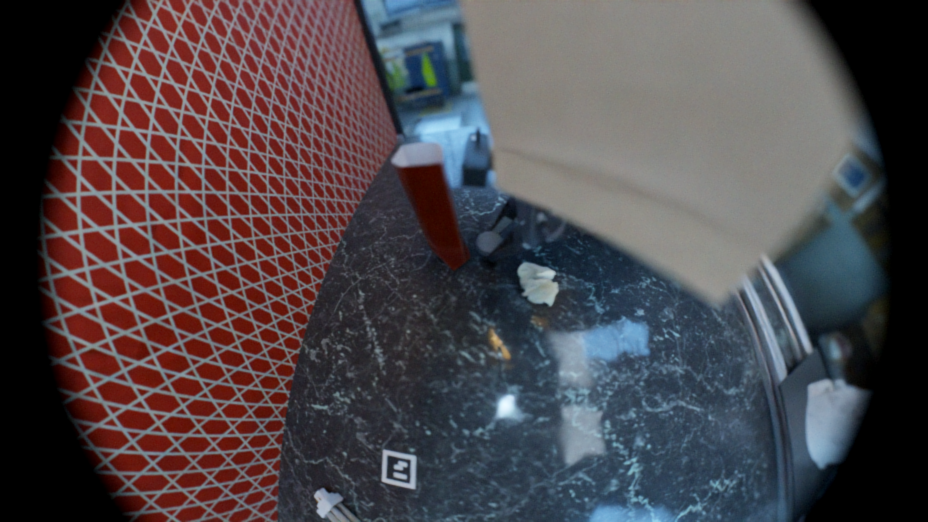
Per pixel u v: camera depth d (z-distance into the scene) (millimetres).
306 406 237
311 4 191
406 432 217
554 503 136
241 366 175
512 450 191
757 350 141
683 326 230
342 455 192
